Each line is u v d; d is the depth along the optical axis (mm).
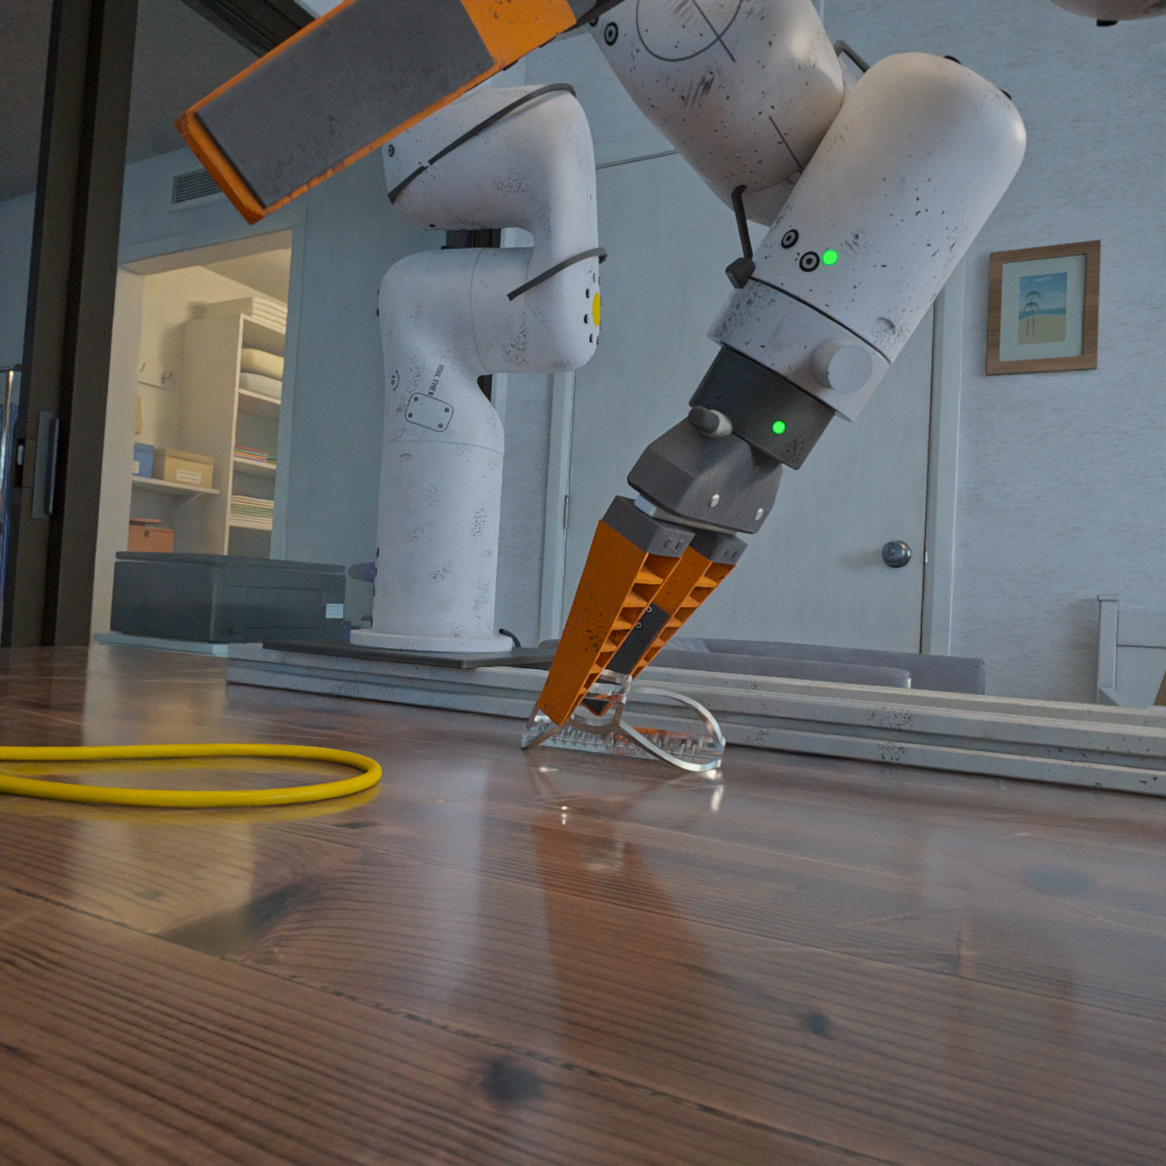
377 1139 124
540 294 633
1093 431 1881
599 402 2437
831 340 344
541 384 2526
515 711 570
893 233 334
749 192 393
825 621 2122
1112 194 1886
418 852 264
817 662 1375
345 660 633
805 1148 127
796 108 347
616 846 283
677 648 1976
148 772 352
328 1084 137
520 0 170
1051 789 422
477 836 285
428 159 619
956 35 2051
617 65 347
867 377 337
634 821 317
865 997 180
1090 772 428
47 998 159
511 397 2571
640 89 343
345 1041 151
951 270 356
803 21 326
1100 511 1867
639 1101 137
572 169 611
